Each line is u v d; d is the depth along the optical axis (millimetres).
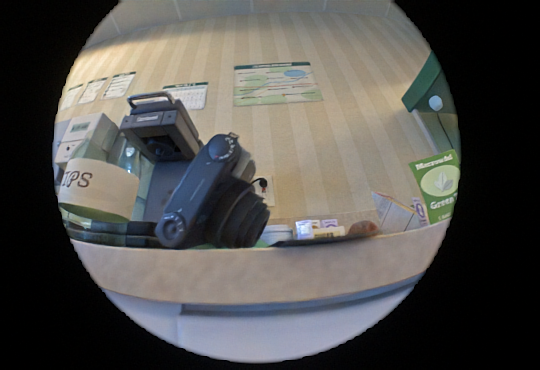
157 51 1154
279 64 991
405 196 597
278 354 94
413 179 626
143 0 1181
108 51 1250
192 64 1038
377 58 1014
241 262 100
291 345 97
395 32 1212
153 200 414
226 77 957
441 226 100
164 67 1045
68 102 970
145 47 1202
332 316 106
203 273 98
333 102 834
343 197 611
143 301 124
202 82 942
